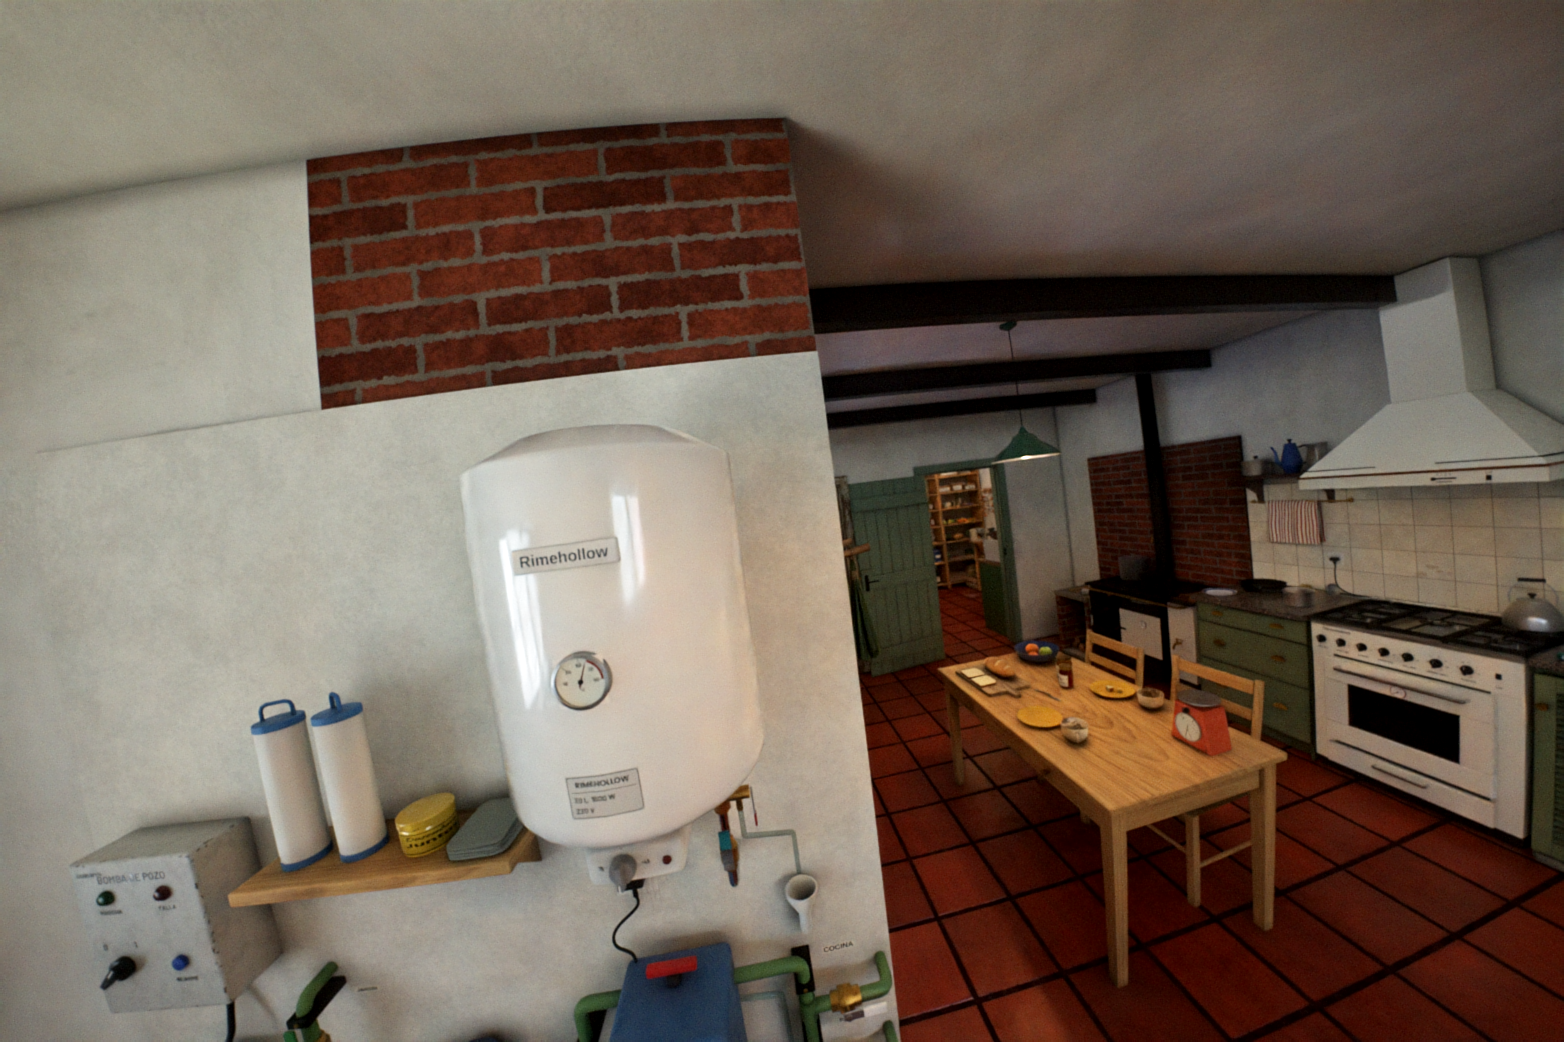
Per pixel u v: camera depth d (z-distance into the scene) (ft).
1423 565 7.018
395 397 2.508
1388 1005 3.904
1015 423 16.286
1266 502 9.423
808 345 2.799
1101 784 4.935
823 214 3.879
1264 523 9.678
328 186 2.445
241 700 2.373
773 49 2.302
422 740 2.504
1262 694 5.633
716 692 1.707
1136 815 4.725
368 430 2.464
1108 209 4.188
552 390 2.591
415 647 2.500
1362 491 7.795
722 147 2.730
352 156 2.460
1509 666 5.086
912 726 11.531
